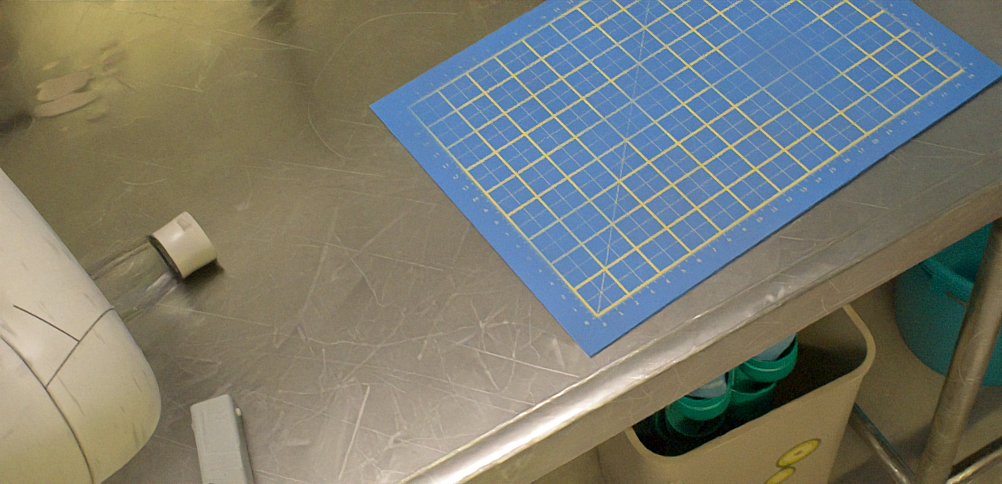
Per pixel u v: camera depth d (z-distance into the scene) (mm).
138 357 491
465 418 788
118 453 483
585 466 1631
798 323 828
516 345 814
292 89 966
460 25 984
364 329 835
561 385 794
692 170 874
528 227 864
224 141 944
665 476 1240
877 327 1694
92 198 928
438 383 805
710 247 836
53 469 462
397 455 780
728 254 831
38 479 459
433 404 797
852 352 1295
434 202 888
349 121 941
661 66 932
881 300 1716
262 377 823
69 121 975
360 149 924
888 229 819
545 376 799
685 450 1334
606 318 815
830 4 946
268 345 837
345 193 902
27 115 984
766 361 1255
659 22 957
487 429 782
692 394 1242
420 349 821
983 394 1620
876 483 1571
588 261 842
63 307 475
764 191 857
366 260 866
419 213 884
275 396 814
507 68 949
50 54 1020
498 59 956
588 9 974
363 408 801
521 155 900
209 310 858
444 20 989
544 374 800
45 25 1041
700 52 935
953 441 1266
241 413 796
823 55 919
